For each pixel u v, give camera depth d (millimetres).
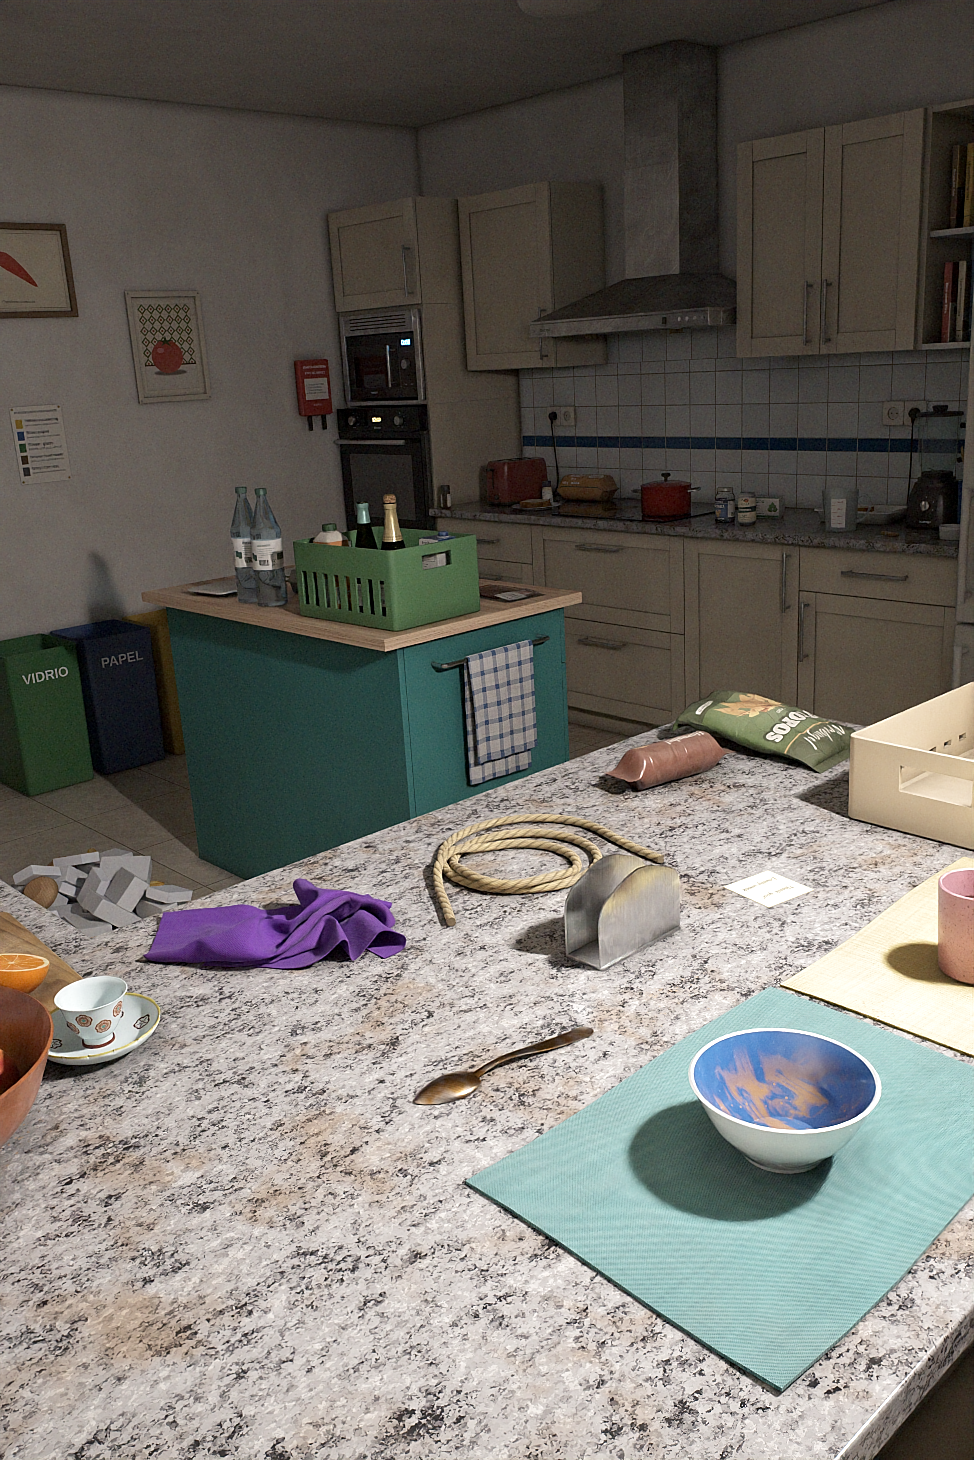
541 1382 790
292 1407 782
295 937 1372
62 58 4243
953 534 3883
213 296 5302
